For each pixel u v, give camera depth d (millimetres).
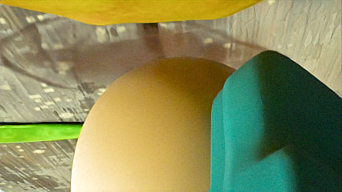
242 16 193
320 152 71
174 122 88
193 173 84
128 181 85
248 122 70
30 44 196
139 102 92
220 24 196
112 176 87
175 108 89
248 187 60
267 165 60
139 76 98
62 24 186
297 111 73
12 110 251
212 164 72
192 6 76
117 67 219
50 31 188
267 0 184
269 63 79
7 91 232
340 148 75
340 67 242
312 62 234
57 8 71
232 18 193
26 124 270
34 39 193
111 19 77
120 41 200
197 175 84
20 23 183
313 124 74
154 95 92
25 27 184
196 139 86
